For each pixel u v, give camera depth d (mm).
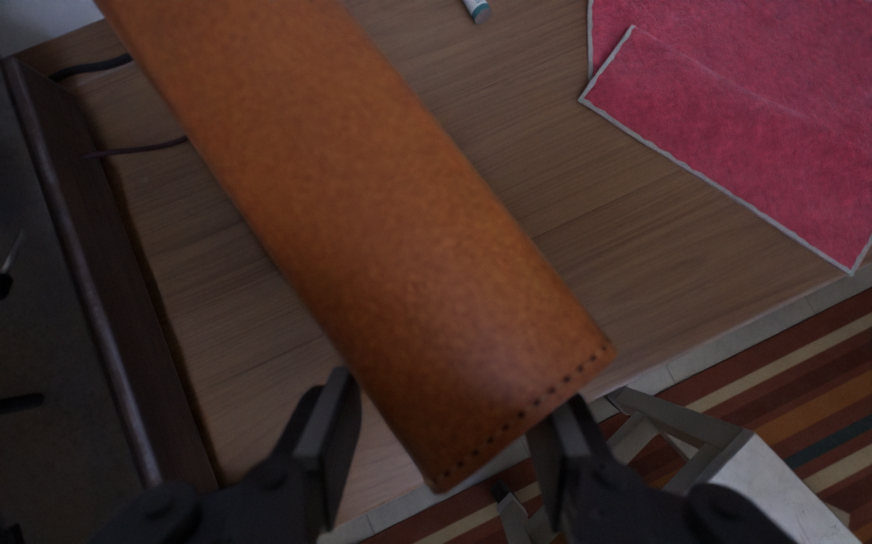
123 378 225
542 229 299
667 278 294
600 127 310
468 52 319
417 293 98
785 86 313
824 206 299
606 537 68
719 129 301
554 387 94
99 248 250
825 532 420
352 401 114
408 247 99
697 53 317
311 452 87
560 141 308
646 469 800
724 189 301
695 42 318
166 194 302
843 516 789
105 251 254
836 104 310
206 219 299
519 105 313
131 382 228
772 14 321
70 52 318
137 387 230
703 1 323
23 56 317
